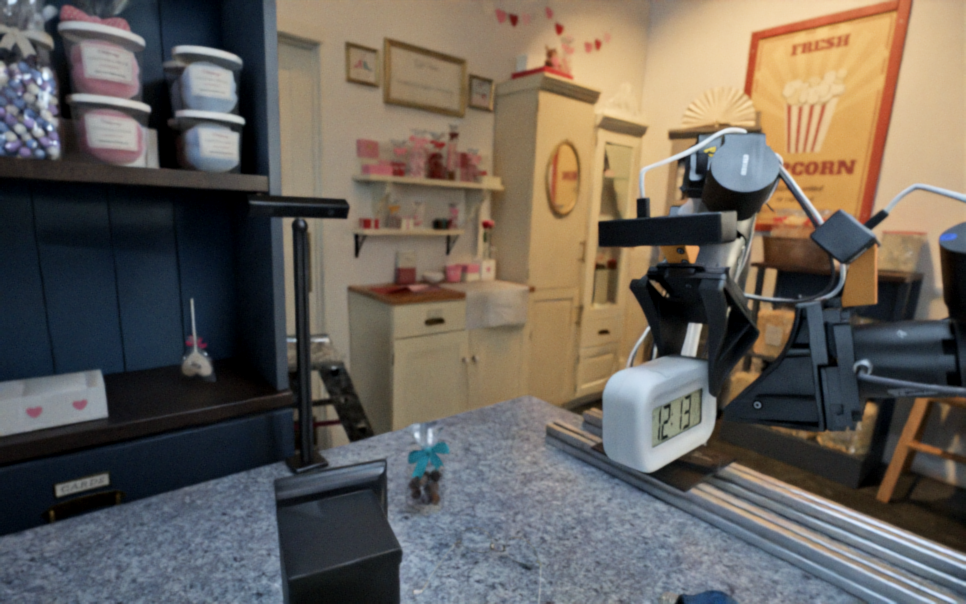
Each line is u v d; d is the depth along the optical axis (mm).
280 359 1055
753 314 2996
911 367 347
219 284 1222
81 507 846
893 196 2697
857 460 2499
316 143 2362
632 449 439
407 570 679
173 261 1150
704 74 3411
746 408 433
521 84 2731
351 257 2528
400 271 2636
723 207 472
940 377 338
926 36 2531
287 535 415
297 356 898
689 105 3185
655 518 823
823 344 377
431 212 2782
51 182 945
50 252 1009
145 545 703
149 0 1036
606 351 3478
